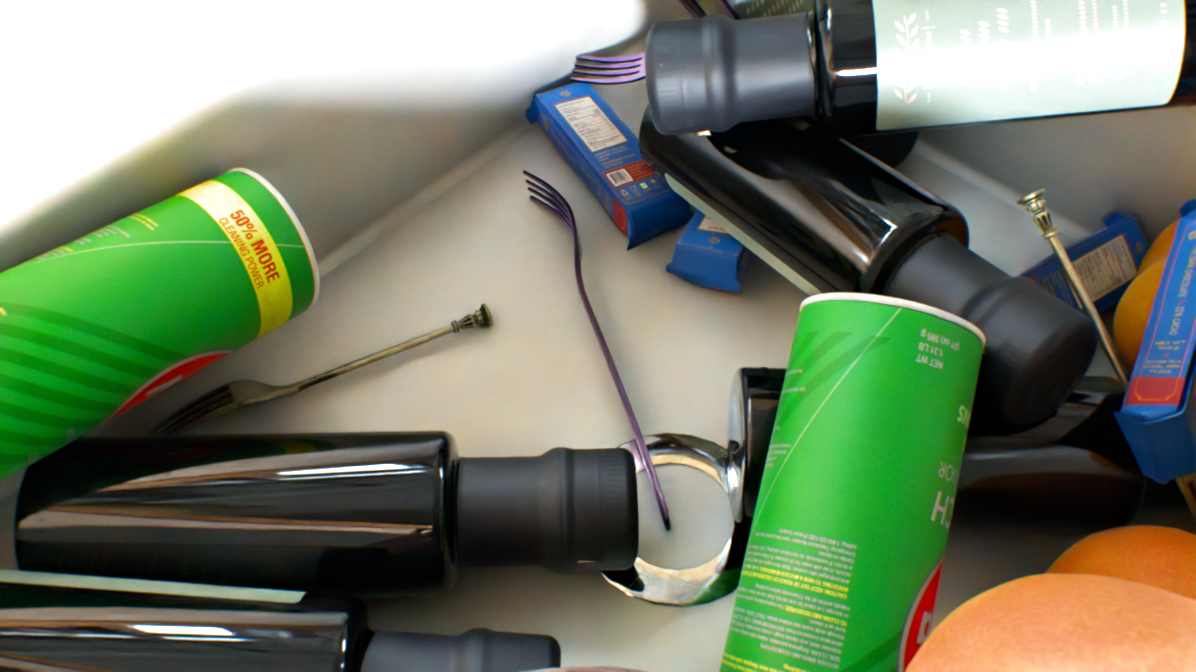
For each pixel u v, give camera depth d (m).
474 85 0.583
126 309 0.410
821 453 0.376
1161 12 0.430
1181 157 0.527
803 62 0.462
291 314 0.470
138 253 0.420
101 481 0.416
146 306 0.415
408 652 0.393
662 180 0.558
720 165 0.506
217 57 0.450
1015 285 0.422
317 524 0.413
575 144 0.592
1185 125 0.517
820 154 0.480
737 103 0.473
